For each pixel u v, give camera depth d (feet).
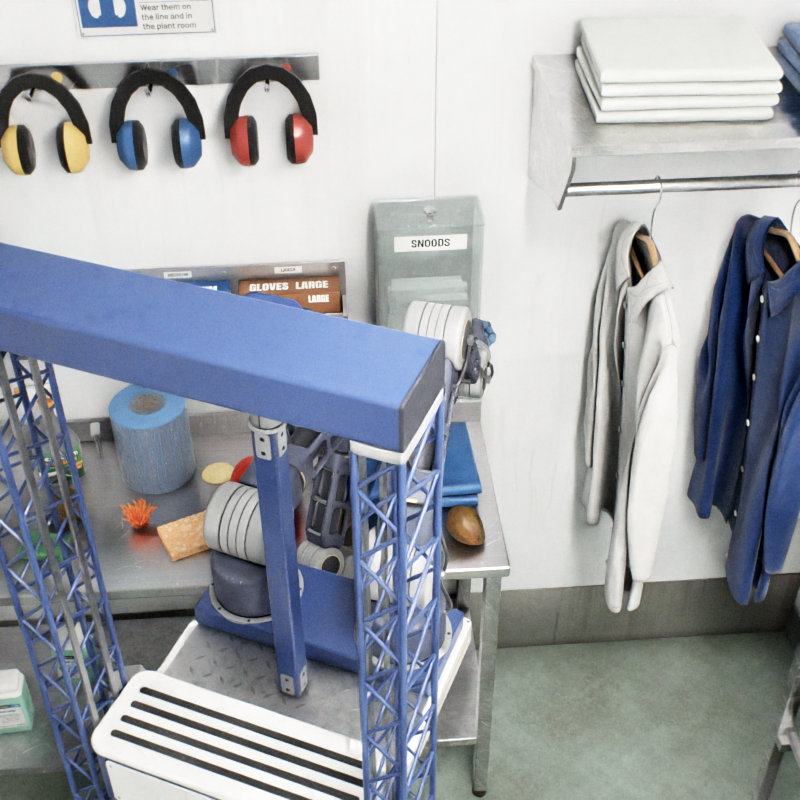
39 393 4.691
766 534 7.910
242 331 3.948
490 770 10.066
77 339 4.006
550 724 10.429
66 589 7.933
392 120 7.720
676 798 9.836
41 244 8.106
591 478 9.078
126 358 3.969
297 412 3.809
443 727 9.451
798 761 7.843
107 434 9.122
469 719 9.509
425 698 6.101
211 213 8.050
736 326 8.266
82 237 8.095
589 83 6.888
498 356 8.981
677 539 10.369
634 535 7.809
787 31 7.144
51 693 9.754
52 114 7.530
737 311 8.204
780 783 9.939
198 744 5.655
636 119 6.660
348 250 8.308
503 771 10.057
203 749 5.634
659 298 7.029
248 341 3.902
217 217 8.072
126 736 5.695
